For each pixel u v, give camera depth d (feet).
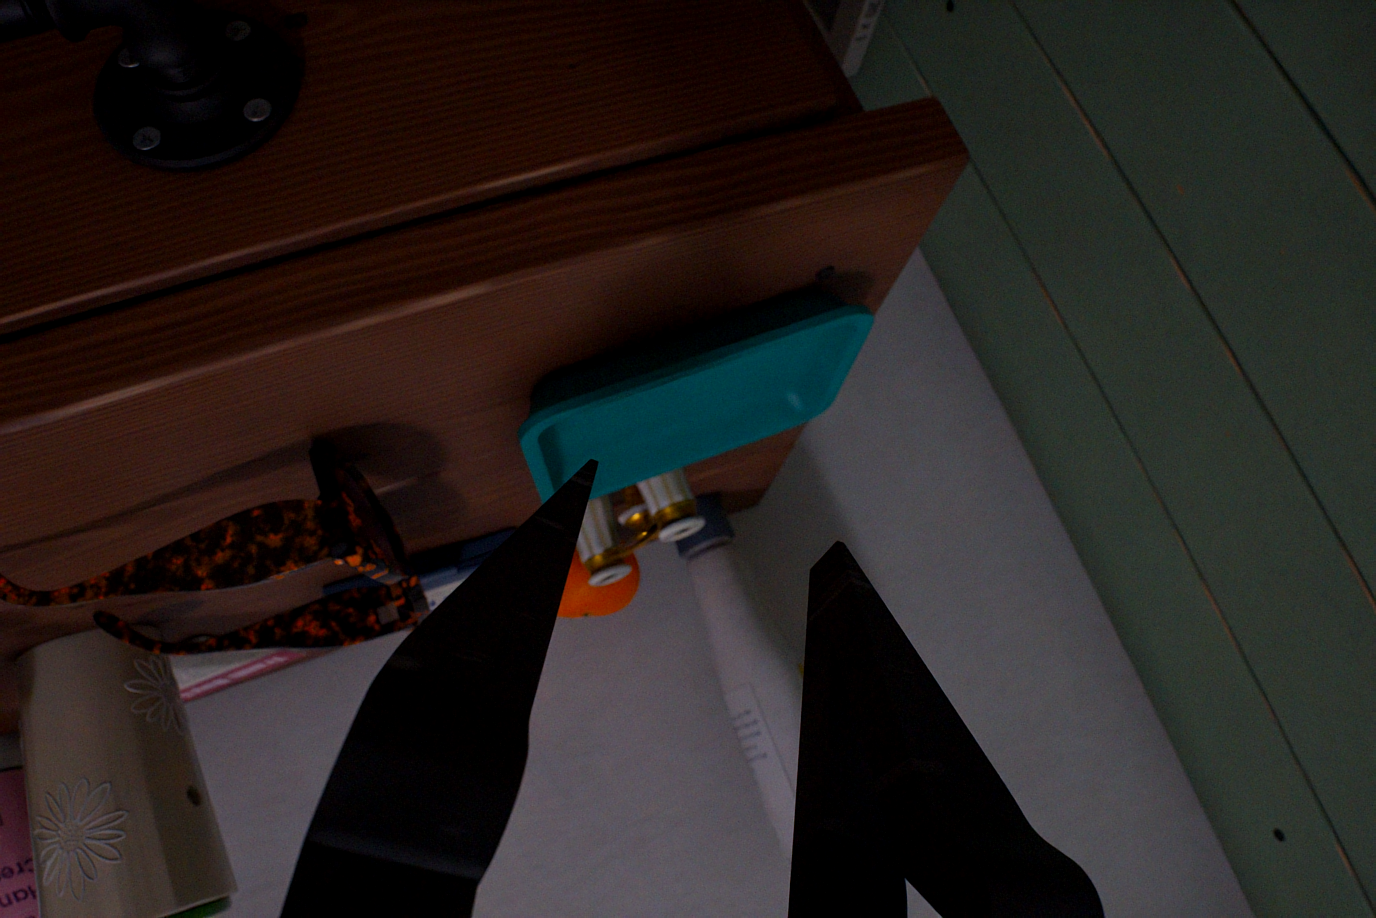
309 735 2.022
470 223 0.939
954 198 2.364
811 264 1.140
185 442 0.966
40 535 1.030
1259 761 1.911
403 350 0.965
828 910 0.477
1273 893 1.981
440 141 0.955
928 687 0.482
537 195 0.960
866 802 0.506
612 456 1.442
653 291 1.053
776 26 1.054
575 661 2.135
